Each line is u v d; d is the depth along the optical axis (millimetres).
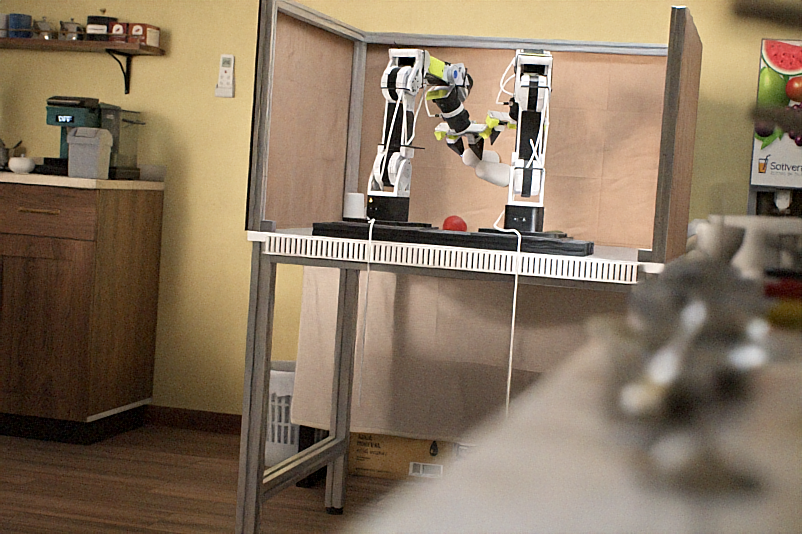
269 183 3463
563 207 3951
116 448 4834
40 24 5183
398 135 3328
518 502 390
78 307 4747
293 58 3556
